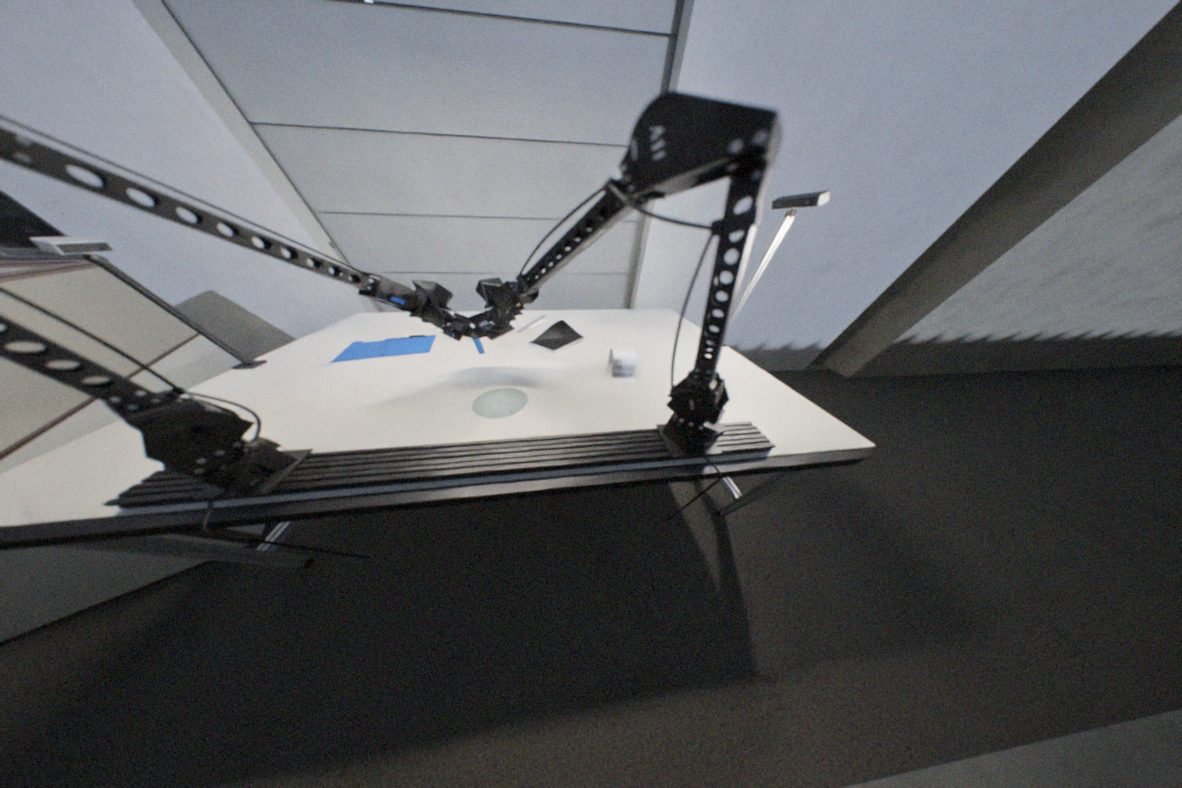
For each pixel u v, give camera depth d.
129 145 0.890
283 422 0.575
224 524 0.403
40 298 0.739
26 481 0.434
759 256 1.431
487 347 0.955
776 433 0.581
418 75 0.903
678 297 1.588
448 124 1.002
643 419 0.613
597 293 1.664
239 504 0.409
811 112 0.993
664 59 0.929
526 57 0.896
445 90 0.935
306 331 1.522
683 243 1.335
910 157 1.138
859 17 0.828
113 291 0.926
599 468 0.485
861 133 1.057
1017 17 0.860
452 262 1.420
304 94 0.911
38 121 0.831
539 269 0.470
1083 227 1.309
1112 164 1.105
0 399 0.591
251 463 0.376
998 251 1.404
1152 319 1.969
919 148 1.115
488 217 1.270
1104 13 0.871
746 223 0.239
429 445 0.491
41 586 0.679
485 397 0.674
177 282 1.245
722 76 0.898
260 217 1.080
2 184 0.933
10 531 0.368
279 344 1.573
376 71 0.888
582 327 1.171
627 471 0.483
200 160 0.934
